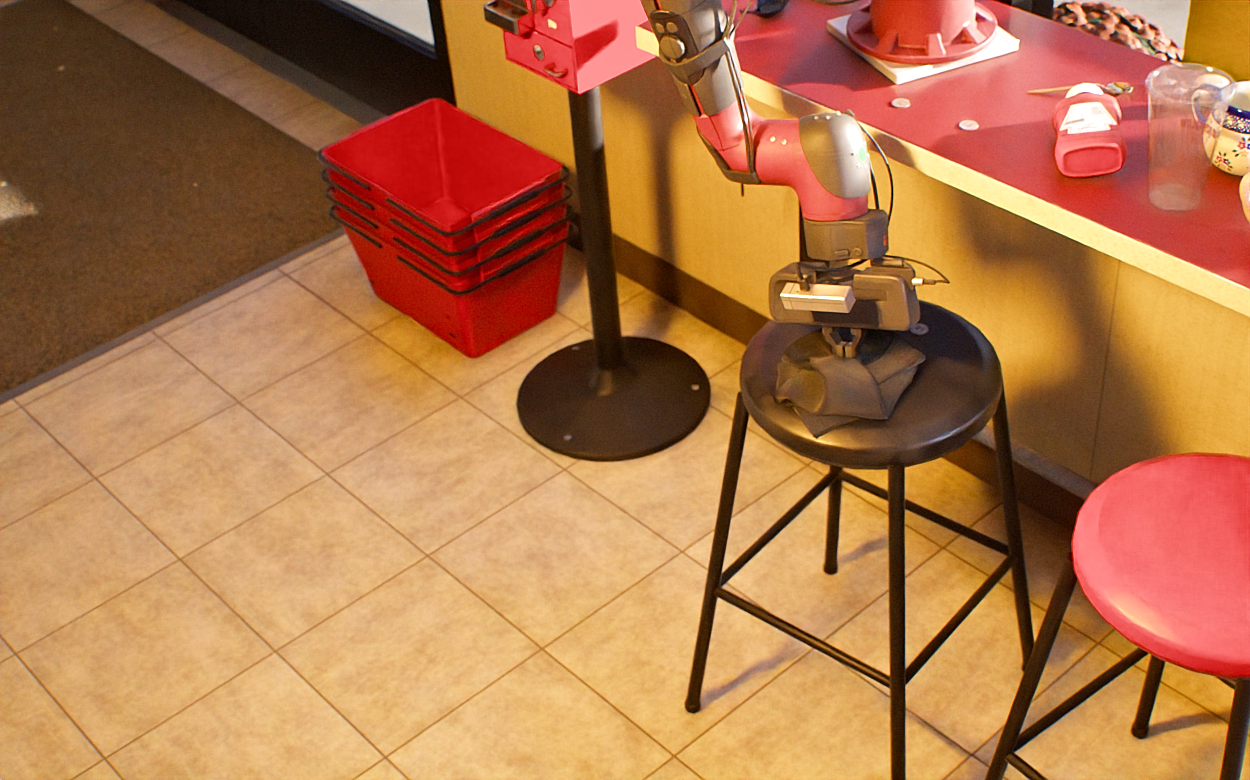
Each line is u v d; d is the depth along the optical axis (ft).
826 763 8.260
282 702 8.827
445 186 11.834
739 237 10.522
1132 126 7.023
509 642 9.055
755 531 9.608
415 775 8.380
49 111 14.295
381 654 9.051
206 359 11.317
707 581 8.034
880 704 8.533
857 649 8.839
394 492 10.098
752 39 7.898
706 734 8.457
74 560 9.818
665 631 9.038
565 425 10.348
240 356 11.317
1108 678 7.445
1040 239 8.567
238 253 12.298
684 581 9.329
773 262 10.375
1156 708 8.388
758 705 8.584
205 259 12.263
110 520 10.077
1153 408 8.521
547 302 11.292
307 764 8.484
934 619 8.970
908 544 9.437
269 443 10.554
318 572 9.592
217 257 12.274
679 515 9.760
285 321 11.607
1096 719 8.359
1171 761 8.124
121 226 12.716
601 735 8.500
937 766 8.198
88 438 10.724
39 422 10.893
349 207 11.169
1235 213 6.453
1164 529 6.326
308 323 11.569
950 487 9.787
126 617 9.412
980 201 8.766
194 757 8.572
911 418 6.950
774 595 9.195
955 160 6.906
